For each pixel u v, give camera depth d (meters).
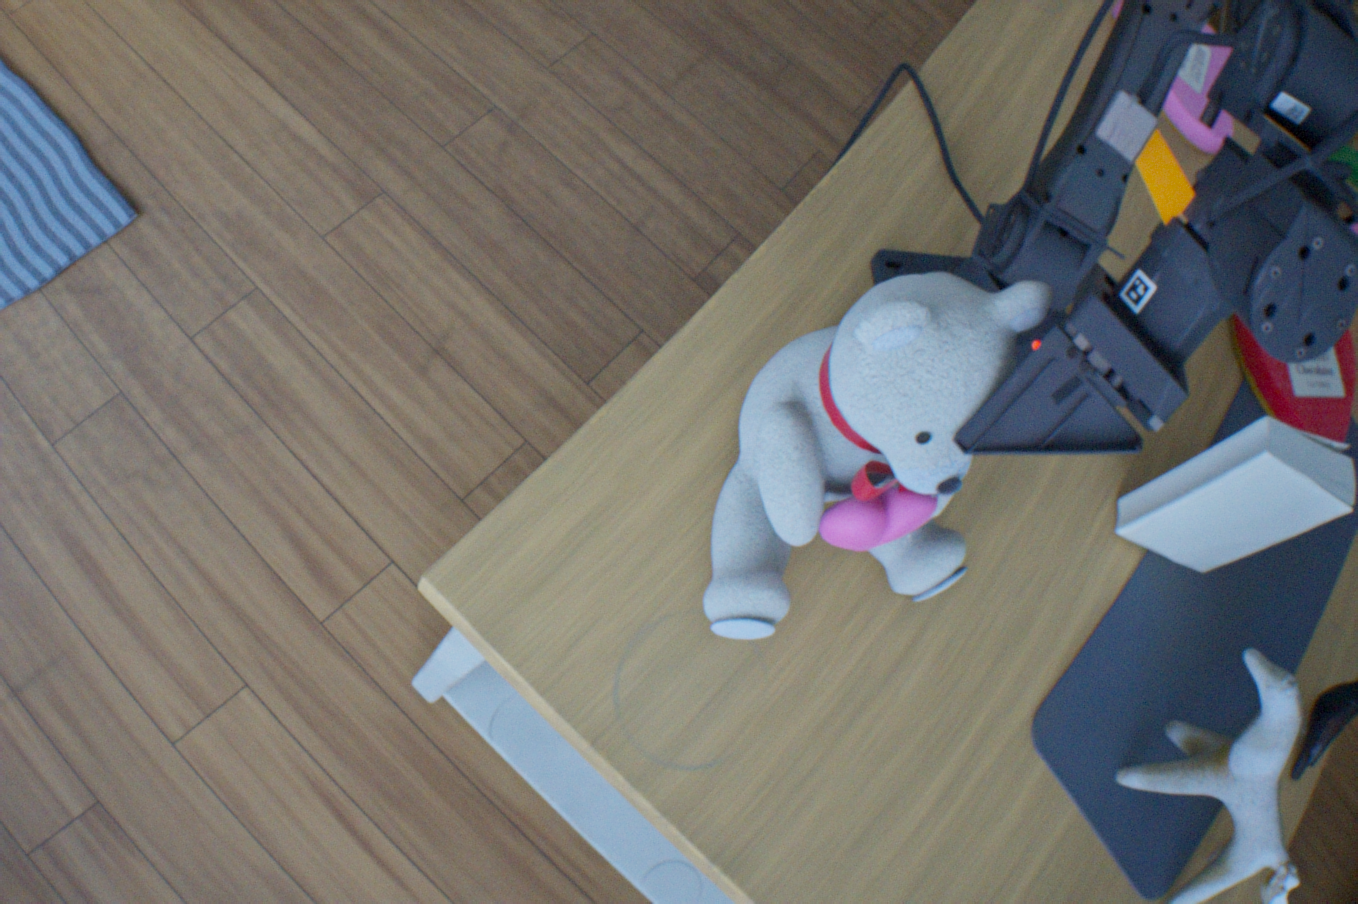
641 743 0.565
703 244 1.612
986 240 0.639
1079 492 0.634
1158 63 0.388
